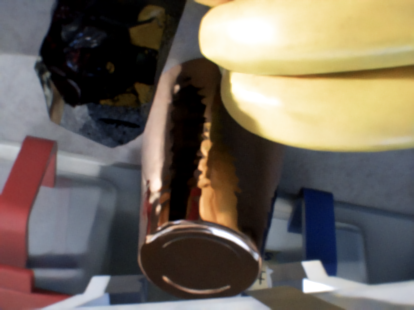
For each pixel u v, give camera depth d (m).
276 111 0.276
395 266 0.440
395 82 0.263
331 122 0.267
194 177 0.302
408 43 0.238
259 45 0.256
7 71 0.374
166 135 0.328
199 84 0.343
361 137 0.267
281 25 0.250
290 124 0.275
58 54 0.282
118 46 0.282
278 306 0.120
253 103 0.282
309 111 0.269
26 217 0.328
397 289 0.135
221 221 0.288
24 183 0.341
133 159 0.407
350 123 0.265
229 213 0.292
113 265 0.462
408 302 0.128
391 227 0.417
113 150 0.404
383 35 0.238
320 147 0.276
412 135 0.265
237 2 0.268
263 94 0.278
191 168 0.306
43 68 0.277
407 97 0.260
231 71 0.295
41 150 0.361
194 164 0.308
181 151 0.315
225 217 0.290
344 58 0.246
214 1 0.282
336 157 0.393
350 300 0.132
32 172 0.348
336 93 0.266
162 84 0.359
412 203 0.411
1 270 0.326
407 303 0.128
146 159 0.333
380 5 0.237
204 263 0.303
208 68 0.350
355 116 0.264
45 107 0.388
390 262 0.438
